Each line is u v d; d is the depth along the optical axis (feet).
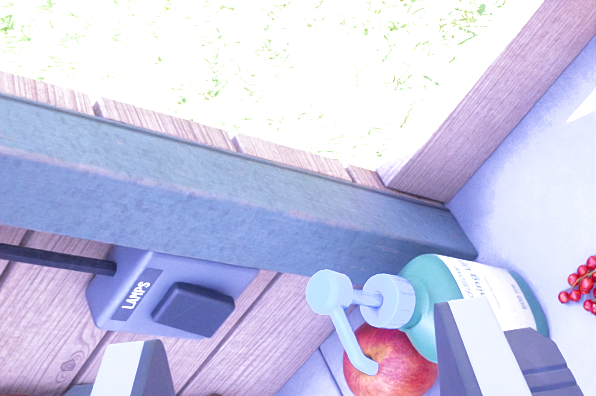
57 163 1.542
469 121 2.160
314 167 2.087
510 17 2.019
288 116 9.013
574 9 2.019
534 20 1.996
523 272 2.160
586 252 2.041
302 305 2.437
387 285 1.842
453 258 2.025
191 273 1.962
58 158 1.546
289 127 9.177
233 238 1.857
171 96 10.904
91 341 2.207
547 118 2.180
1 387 2.203
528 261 2.154
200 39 10.539
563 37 2.073
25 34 14.610
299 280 2.351
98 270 1.924
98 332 2.192
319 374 2.604
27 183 1.545
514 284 2.086
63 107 1.684
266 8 9.634
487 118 2.178
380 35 8.428
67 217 1.639
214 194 1.755
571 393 0.337
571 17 2.034
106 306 1.958
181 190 1.705
